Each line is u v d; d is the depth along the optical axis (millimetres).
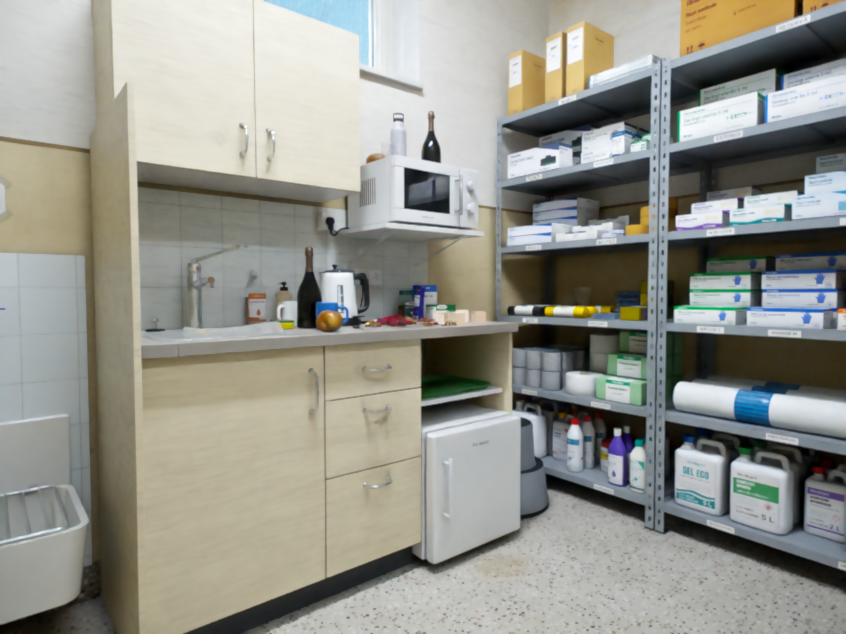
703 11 2126
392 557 1977
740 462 2081
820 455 2249
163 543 1421
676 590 1851
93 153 1722
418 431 1961
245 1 1776
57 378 1731
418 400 1956
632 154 2340
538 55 3199
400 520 1920
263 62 1820
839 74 1929
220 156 1739
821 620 1687
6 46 1635
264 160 1832
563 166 2693
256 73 1806
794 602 1783
